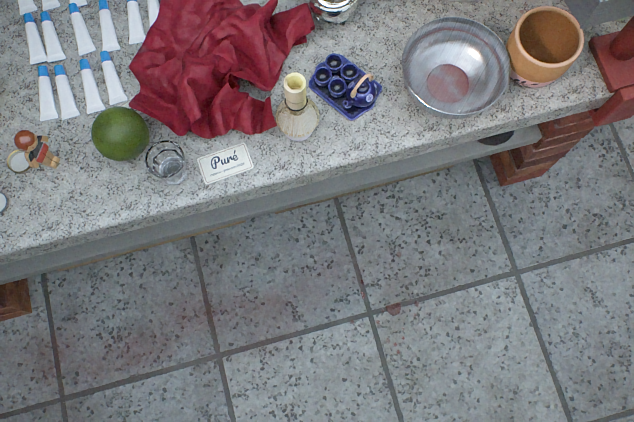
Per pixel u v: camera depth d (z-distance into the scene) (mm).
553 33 842
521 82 839
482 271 1604
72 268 1614
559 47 847
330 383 1532
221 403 1520
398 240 1627
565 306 1578
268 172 836
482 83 853
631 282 1593
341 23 887
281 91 868
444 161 1331
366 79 841
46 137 805
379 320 1573
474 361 1543
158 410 1517
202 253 1622
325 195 1320
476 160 1688
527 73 810
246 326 1569
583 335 1558
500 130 882
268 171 836
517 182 1667
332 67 871
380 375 1535
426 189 1665
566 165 1679
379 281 1598
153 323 1574
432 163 1330
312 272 1605
